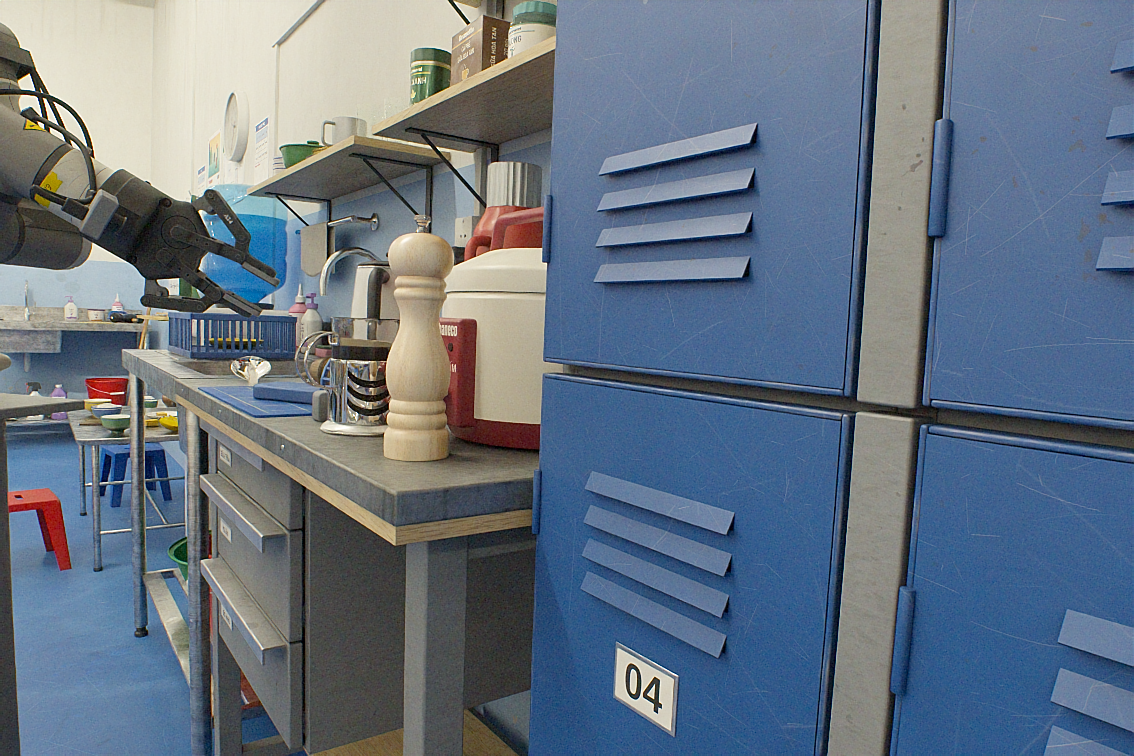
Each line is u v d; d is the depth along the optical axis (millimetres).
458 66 1295
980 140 308
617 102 496
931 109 325
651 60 468
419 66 1367
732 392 447
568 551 548
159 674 1954
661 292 465
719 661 431
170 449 4913
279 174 1949
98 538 2683
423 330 648
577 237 534
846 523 369
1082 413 279
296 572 928
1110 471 272
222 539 1235
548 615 571
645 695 481
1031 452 294
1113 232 269
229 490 1132
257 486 1038
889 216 342
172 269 707
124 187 672
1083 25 275
